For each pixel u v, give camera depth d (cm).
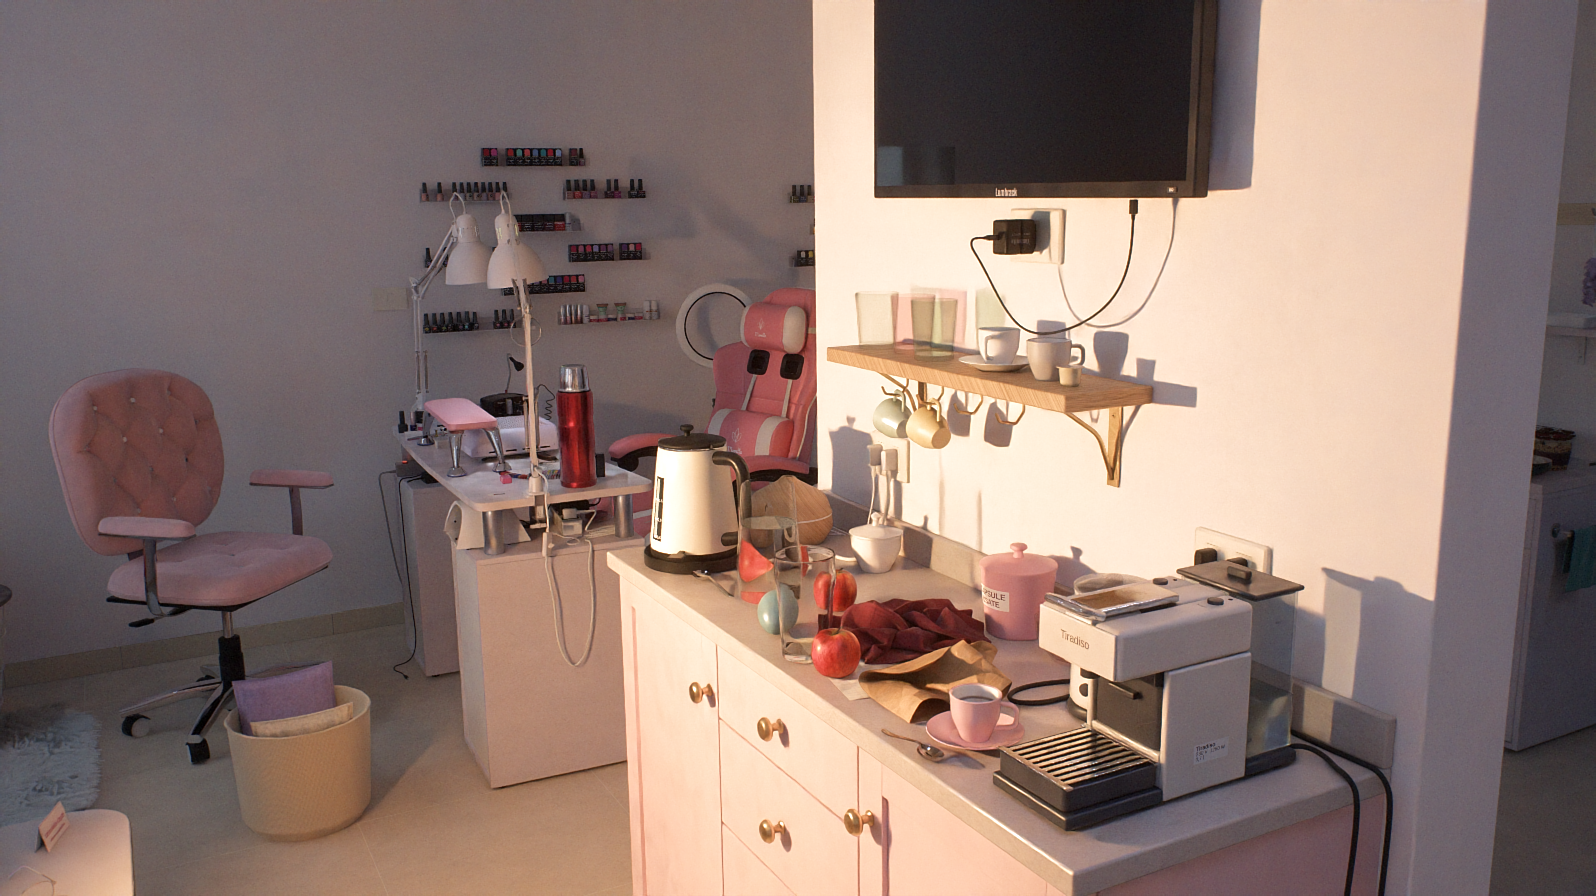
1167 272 165.9
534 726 334.0
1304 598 151.8
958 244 205.7
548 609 330.2
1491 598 141.4
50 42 385.0
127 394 361.4
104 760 344.9
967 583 210.5
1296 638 153.5
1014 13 178.1
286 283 427.6
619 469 354.3
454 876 291.6
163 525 331.8
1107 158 164.8
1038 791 132.1
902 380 224.6
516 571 324.7
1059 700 162.4
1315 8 141.9
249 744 300.6
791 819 180.6
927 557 220.3
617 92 470.7
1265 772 142.4
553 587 329.8
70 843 223.4
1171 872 129.7
